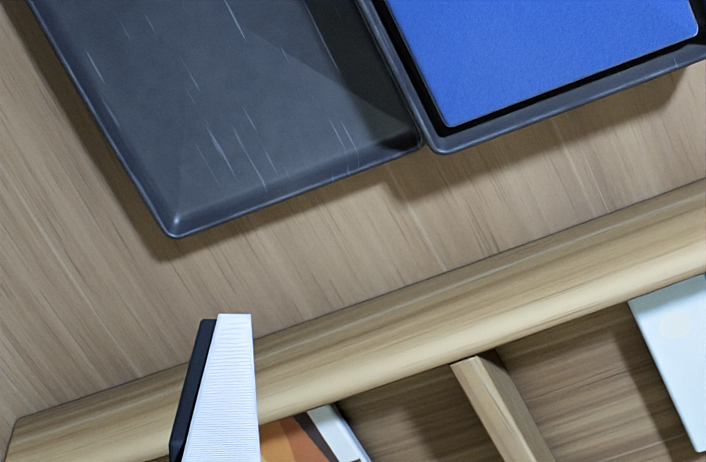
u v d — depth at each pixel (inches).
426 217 14.49
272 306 14.82
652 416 15.64
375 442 15.42
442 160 14.20
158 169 13.78
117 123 13.47
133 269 14.44
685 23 13.16
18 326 14.64
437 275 14.84
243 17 13.14
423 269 14.78
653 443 15.83
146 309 14.69
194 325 14.84
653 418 15.66
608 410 15.53
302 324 14.88
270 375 14.31
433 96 13.25
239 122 13.64
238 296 14.72
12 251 14.19
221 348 5.62
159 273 14.49
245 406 5.06
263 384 14.22
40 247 14.20
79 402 15.05
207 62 13.31
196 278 14.56
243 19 13.14
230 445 4.71
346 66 13.48
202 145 13.71
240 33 13.21
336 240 14.51
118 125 13.48
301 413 14.73
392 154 13.73
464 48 13.04
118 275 14.45
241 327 5.88
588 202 14.61
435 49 13.02
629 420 15.63
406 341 14.03
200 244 14.37
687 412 15.25
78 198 13.98
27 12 12.98
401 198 14.36
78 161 13.78
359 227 14.47
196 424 4.86
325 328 14.68
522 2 12.89
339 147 13.88
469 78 13.19
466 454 15.63
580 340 15.03
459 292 14.41
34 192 13.89
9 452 14.68
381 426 15.32
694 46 13.39
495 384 14.27
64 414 14.95
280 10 13.14
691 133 14.36
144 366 15.03
